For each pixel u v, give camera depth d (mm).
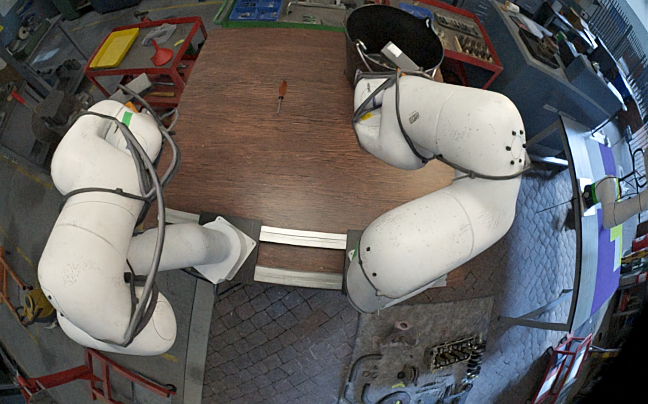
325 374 1071
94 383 879
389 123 281
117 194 191
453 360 903
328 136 766
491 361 886
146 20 1295
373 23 775
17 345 770
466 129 159
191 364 1102
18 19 2441
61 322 135
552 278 1049
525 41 782
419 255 156
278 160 742
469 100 163
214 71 900
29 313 826
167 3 2627
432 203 181
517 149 136
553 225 1256
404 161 280
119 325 125
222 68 904
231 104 832
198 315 1260
